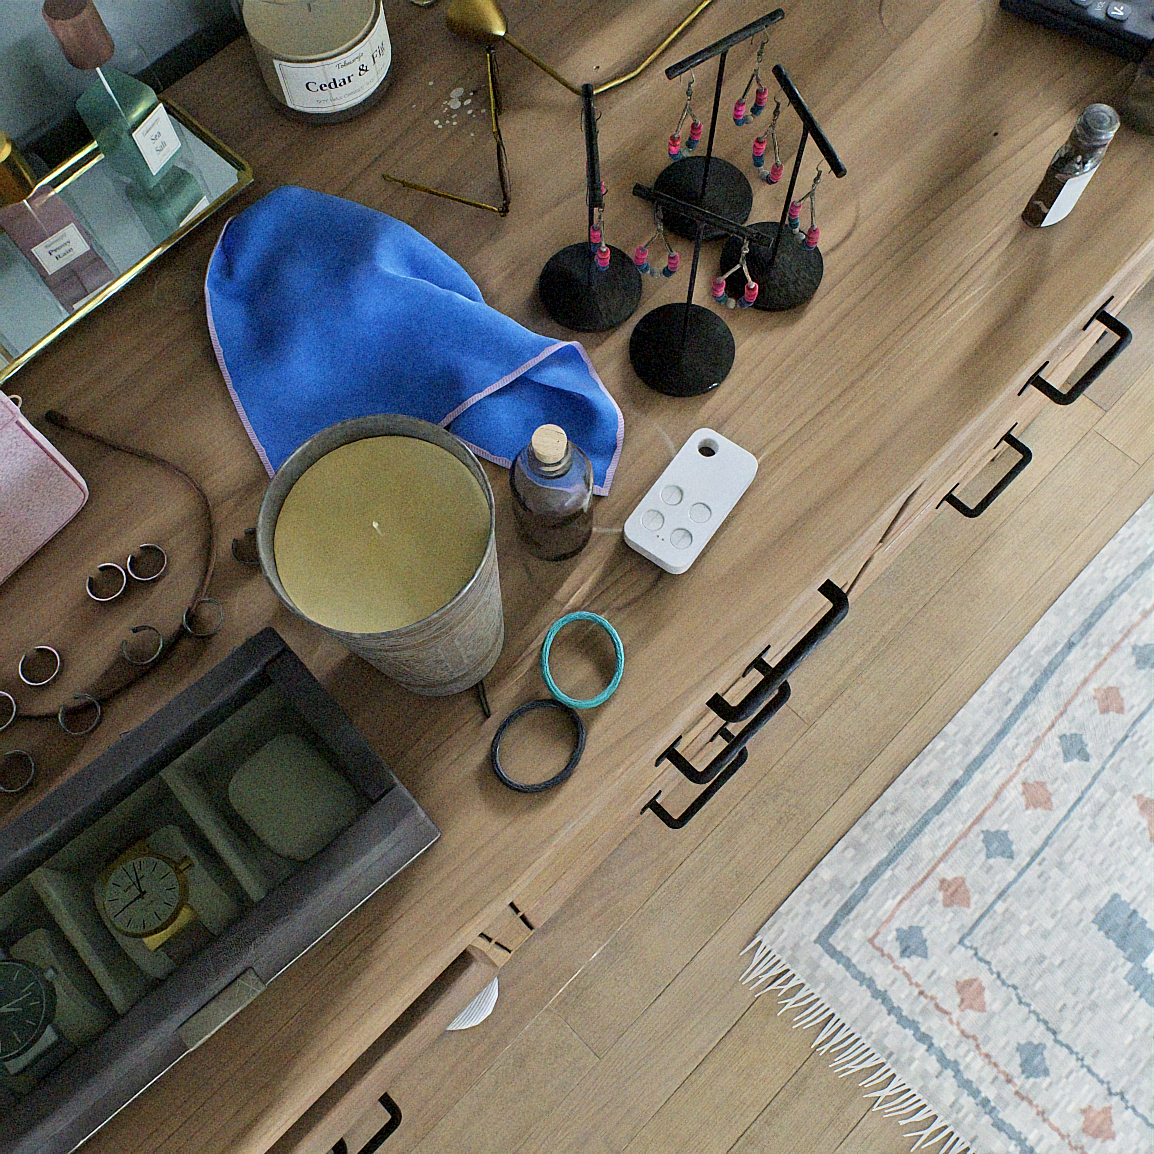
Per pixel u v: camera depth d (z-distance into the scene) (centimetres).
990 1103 126.1
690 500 57.8
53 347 62.7
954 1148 124.8
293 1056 49.8
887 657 144.9
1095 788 138.2
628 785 86.4
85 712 55.4
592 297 62.9
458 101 68.3
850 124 67.4
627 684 55.6
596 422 59.6
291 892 44.1
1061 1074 127.1
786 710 142.6
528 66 69.3
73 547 58.5
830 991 130.4
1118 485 152.9
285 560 43.7
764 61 69.2
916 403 60.8
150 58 70.2
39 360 62.4
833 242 64.5
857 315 62.8
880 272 63.8
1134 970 130.7
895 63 69.0
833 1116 126.3
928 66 68.9
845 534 58.2
